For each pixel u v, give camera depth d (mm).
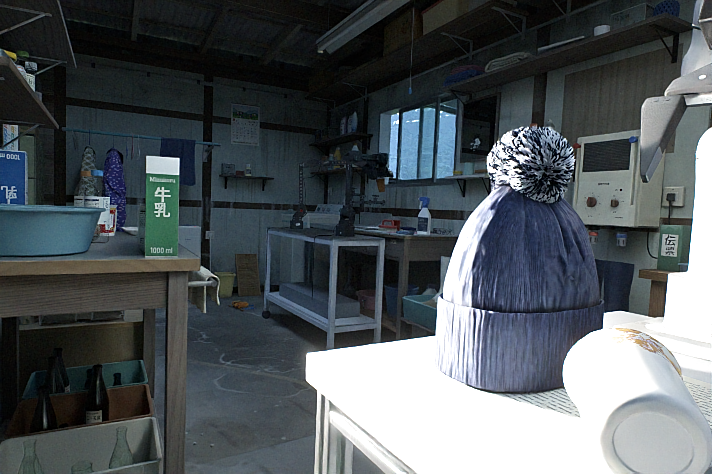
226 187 4711
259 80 4789
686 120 1938
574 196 2174
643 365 299
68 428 1278
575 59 2335
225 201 4723
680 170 1957
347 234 2977
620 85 2187
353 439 439
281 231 3481
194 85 4497
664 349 336
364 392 408
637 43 2090
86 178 3605
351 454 501
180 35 4379
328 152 5126
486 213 446
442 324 457
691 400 272
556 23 2504
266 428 1941
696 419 261
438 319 467
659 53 2032
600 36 2047
